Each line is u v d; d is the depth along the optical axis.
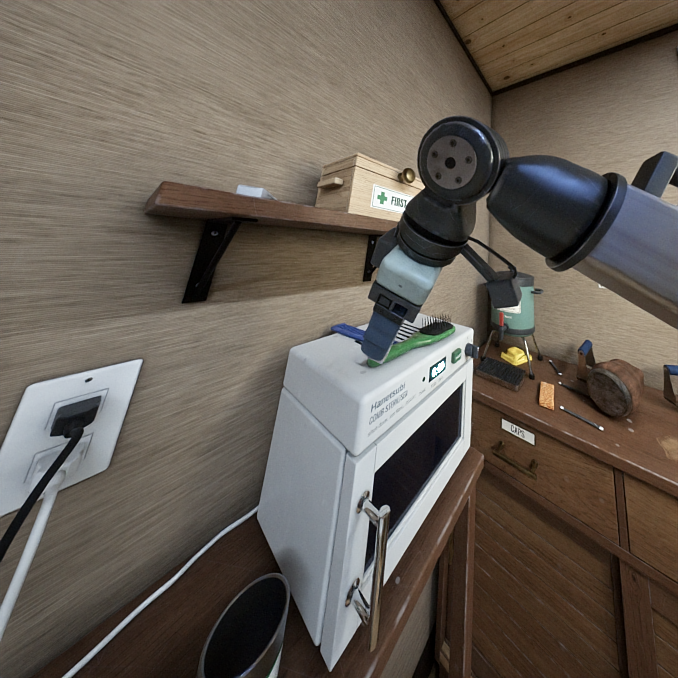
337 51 0.535
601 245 0.125
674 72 0.968
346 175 0.382
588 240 0.120
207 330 0.326
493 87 1.451
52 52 0.242
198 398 0.314
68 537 0.232
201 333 0.320
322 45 0.504
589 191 0.127
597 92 1.127
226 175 0.354
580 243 0.126
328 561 0.238
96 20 0.266
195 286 0.315
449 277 0.897
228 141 0.359
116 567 0.254
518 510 0.628
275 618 0.222
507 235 1.229
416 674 0.609
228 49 0.366
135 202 0.280
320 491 0.264
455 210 0.164
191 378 0.310
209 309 0.329
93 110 0.260
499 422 0.675
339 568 0.229
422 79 0.827
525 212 0.136
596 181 0.132
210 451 0.320
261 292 0.382
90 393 0.244
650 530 0.472
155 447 0.281
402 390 0.311
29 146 0.229
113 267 0.265
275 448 0.333
